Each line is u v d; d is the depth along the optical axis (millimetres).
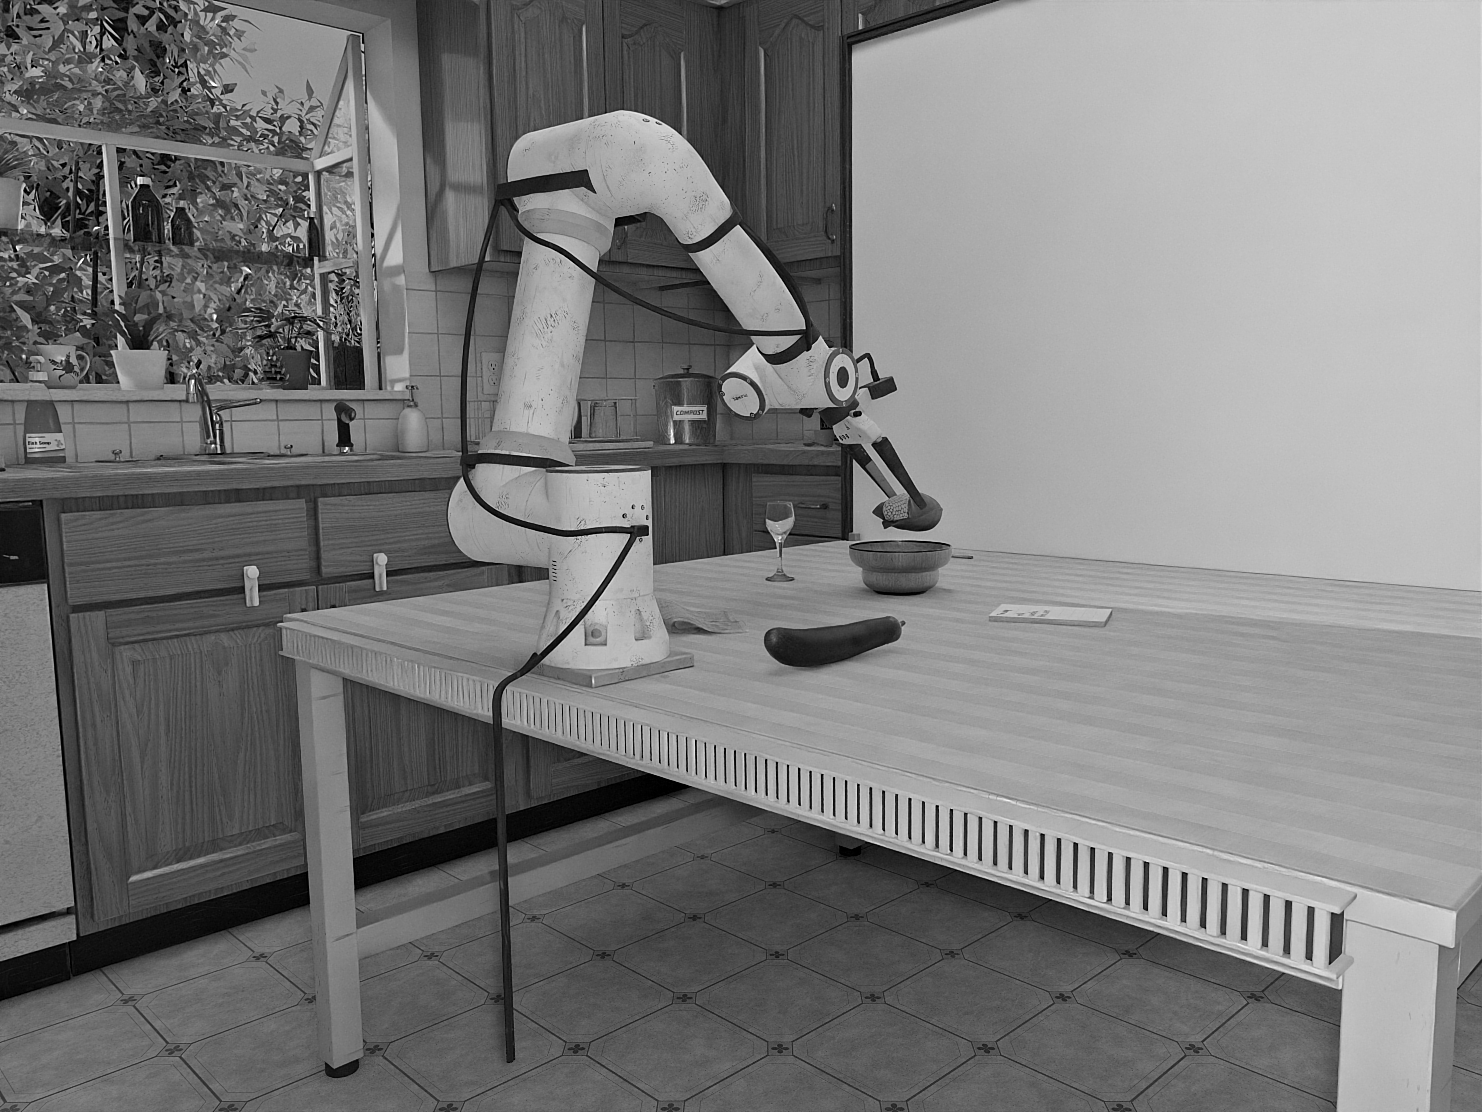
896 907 2366
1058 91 2165
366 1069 1808
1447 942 658
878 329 2511
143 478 2039
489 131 2829
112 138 2926
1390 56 1778
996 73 2253
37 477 1927
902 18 2369
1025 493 2295
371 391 2967
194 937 2271
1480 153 1708
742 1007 1977
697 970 2111
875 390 1749
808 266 3152
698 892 2457
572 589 1261
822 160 3065
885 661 1334
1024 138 2223
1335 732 1015
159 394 2621
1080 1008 1956
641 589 1280
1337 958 691
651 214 3165
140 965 2169
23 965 2061
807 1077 1766
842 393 1580
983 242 2308
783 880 2512
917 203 2410
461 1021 1947
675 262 3234
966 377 2366
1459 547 1774
